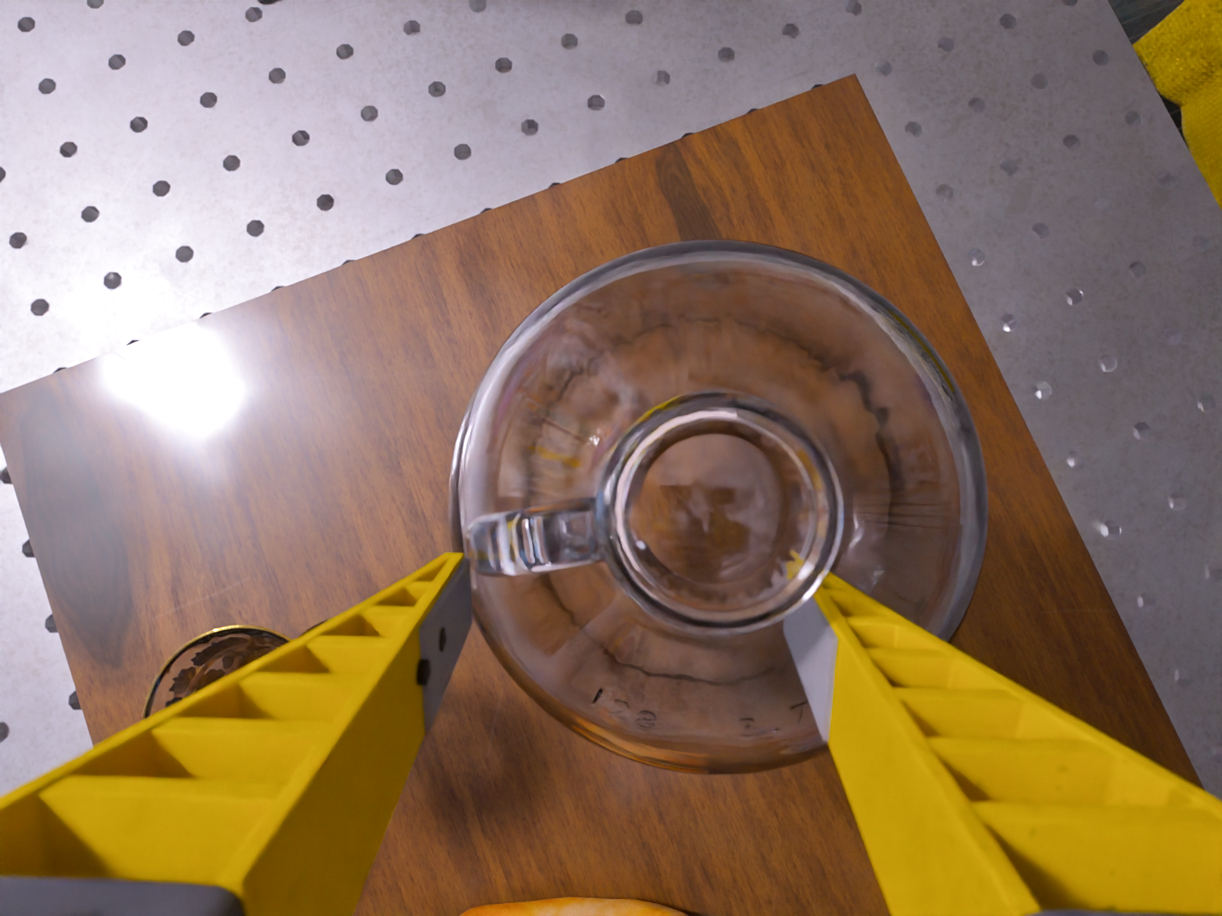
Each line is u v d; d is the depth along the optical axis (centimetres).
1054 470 50.5
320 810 8.3
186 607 48.2
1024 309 52.0
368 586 48.6
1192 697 48.6
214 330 50.7
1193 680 48.8
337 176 52.4
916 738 8.9
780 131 53.4
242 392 50.2
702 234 52.3
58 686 47.4
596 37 54.2
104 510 48.9
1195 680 48.8
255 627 34.5
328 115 53.0
